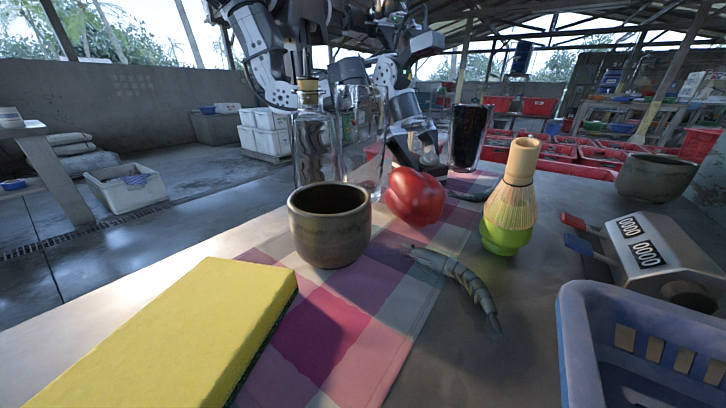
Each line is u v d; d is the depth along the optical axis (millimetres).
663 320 148
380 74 434
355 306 206
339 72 431
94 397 120
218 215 1930
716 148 393
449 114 9091
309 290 221
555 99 4395
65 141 2710
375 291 221
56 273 1314
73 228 1716
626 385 150
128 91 3348
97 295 211
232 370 138
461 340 181
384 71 426
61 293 1192
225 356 139
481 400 146
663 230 234
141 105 3498
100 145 3260
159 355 139
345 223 211
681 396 144
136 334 150
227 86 4387
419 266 253
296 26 493
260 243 284
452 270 231
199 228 1754
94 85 3076
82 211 1745
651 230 238
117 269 1355
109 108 3239
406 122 429
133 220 1834
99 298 208
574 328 137
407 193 289
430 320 196
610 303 160
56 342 172
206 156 3435
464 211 366
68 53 2855
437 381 155
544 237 307
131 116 3440
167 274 236
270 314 173
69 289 1217
